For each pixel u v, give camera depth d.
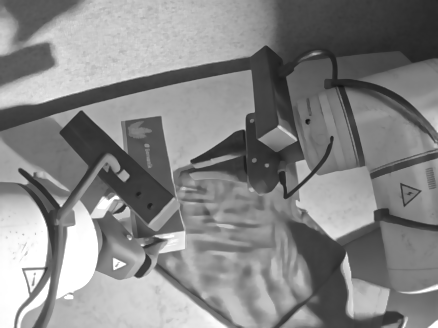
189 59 0.838
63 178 0.617
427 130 0.278
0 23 0.551
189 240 0.553
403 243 0.289
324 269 0.524
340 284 0.497
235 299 0.492
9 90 0.688
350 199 0.621
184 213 0.584
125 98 0.762
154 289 0.500
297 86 0.819
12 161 0.634
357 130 0.317
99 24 0.664
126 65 0.781
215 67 0.890
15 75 0.666
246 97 0.781
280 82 0.328
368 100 0.313
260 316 0.475
